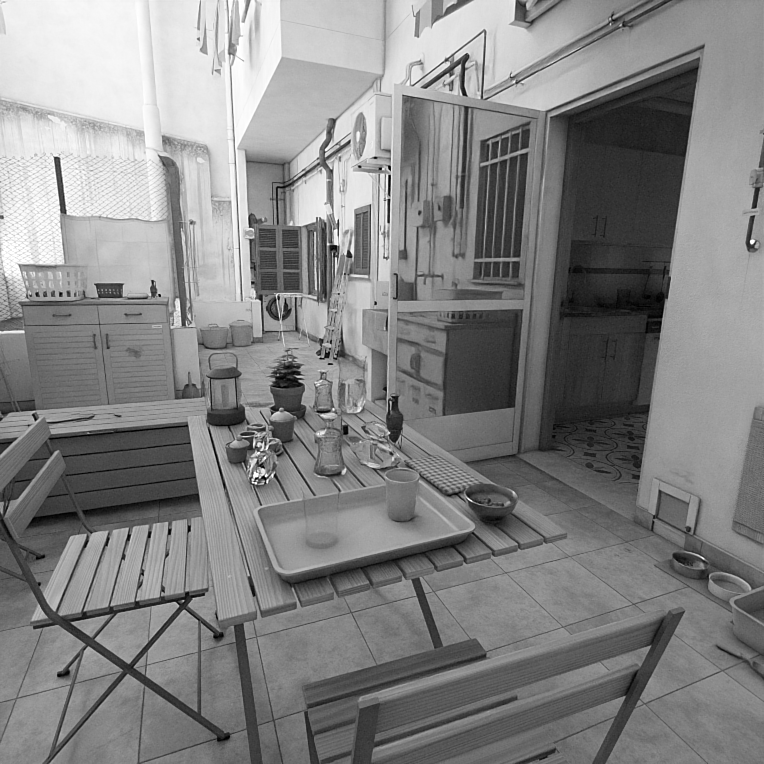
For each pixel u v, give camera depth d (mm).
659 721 1366
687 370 2151
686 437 2178
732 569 2017
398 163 2543
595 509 2578
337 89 5339
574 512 2542
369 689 924
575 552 2180
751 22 1823
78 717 1347
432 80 3893
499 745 811
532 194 2921
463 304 2885
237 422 1570
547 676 566
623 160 3925
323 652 1589
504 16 3131
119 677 1174
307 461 1281
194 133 8199
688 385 2152
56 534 2253
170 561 1298
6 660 1536
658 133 4421
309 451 1366
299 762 1235
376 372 4428
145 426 2357
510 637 1669
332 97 5593
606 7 2410
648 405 4386
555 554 2162
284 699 1414
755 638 1616
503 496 1029
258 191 9235
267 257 8486
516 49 3046
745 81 1855
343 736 822
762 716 1387
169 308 4394
